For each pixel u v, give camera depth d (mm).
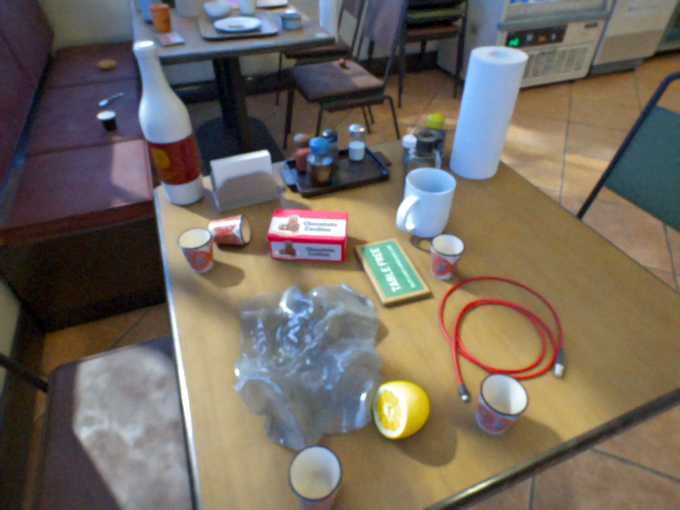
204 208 826
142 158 1534
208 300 649
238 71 1944
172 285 672
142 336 1483
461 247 667
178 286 671
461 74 3193
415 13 2608
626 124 2762
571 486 1128
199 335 600
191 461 473
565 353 581
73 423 766
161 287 1549
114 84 2068
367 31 2133
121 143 1618
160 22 1702
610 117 2840
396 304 645
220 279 683
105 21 2517
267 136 2556
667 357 577
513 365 566
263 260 717
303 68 2138
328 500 403
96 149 1581
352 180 895
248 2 1837
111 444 738
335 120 2782
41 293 1383
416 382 547
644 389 541
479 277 683
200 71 2879
